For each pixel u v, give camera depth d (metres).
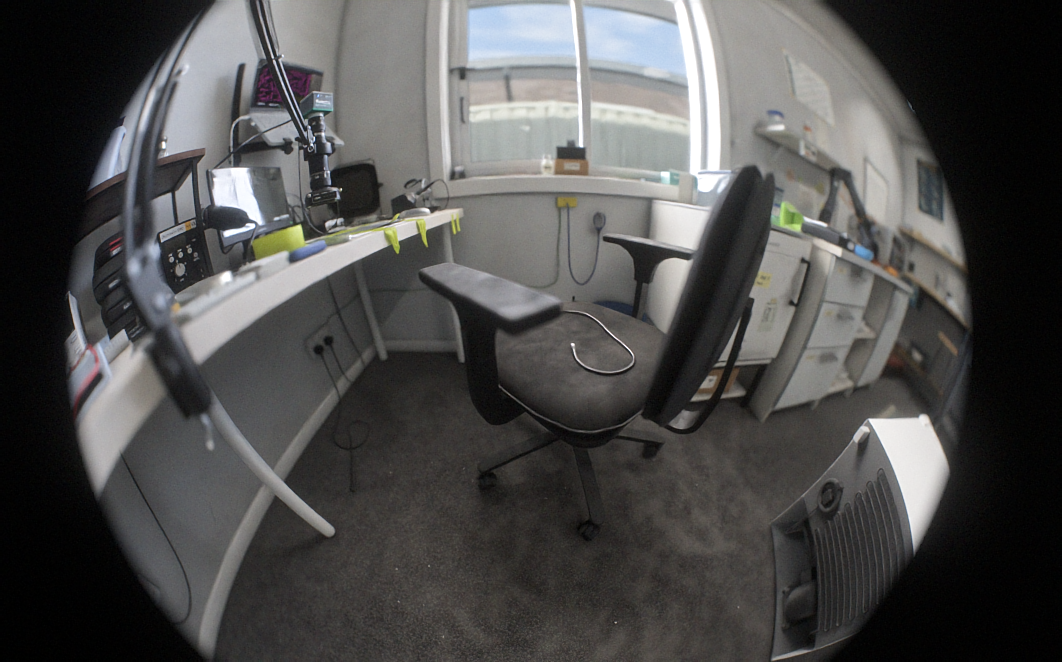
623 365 0.541
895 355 0.691
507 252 1.157
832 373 0.661
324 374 0.996
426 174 0.993
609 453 0.830
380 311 1.338
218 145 0.322
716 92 0.669
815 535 0.247
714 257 0.205
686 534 0.532
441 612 0.399
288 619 0.245
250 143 0.407
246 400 0.572
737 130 0.750
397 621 0.356
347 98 0.779
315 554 0.464
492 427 0.961
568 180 0.971
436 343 1.404
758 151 0.774
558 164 0.976
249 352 0.602
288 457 0.710
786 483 0.553
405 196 0.771
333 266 0.332
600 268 1.167
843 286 0.479
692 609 0.334
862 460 0.201
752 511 0.522
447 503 0.687
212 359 0.449
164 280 0.207
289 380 0.786
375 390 1.143
